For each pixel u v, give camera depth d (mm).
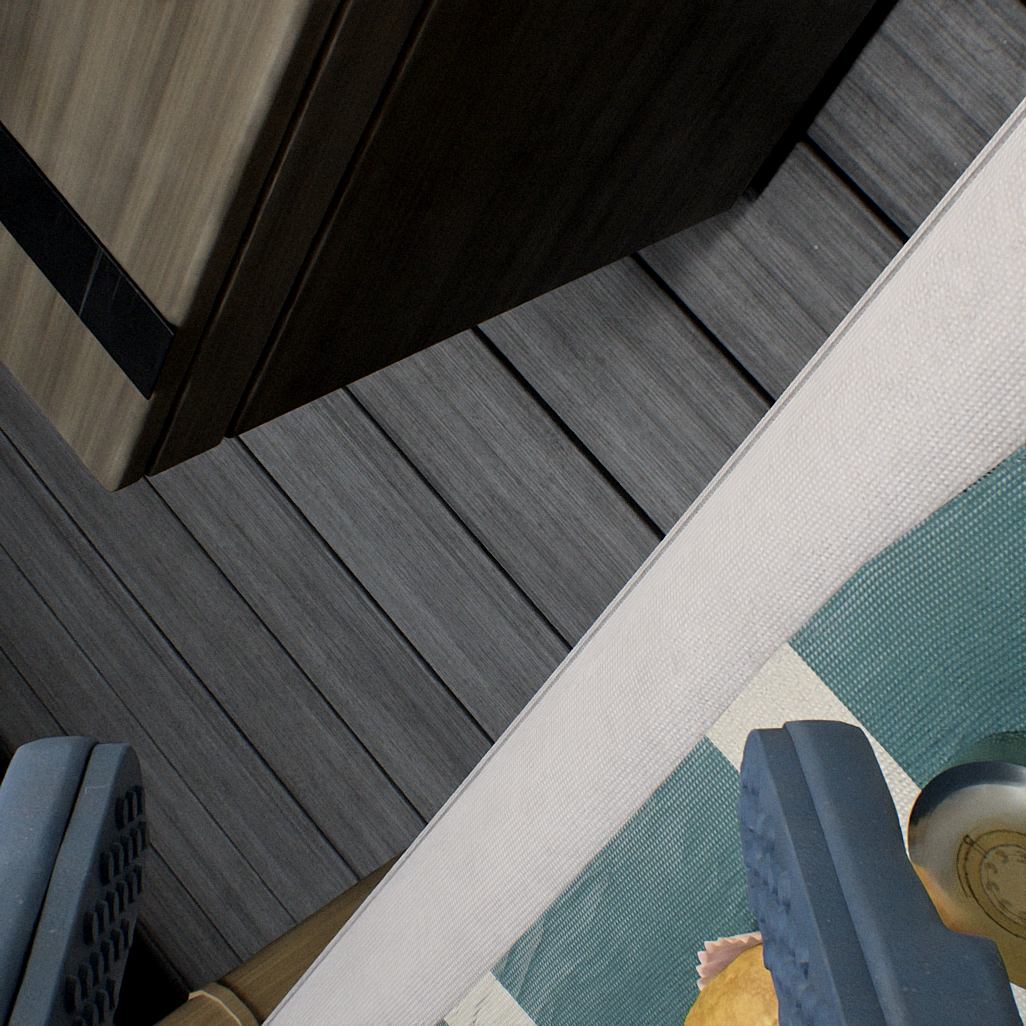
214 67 572
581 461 1200
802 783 163
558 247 852
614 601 444
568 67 696
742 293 1050
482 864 462
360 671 1478
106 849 158
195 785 1753
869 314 340
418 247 738
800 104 926
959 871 321
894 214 958
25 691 1934
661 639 386
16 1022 134
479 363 1230
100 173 639
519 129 712
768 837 161
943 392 307
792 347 1041
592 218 852
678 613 381
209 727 1688
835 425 334
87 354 693
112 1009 157
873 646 333
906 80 921
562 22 661
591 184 815
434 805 1482
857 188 977
